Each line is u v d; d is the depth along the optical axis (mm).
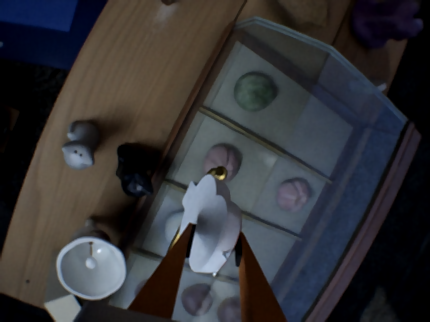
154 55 422
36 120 1147
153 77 428
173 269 135
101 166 431
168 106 445
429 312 2659
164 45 423
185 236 175
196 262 187
